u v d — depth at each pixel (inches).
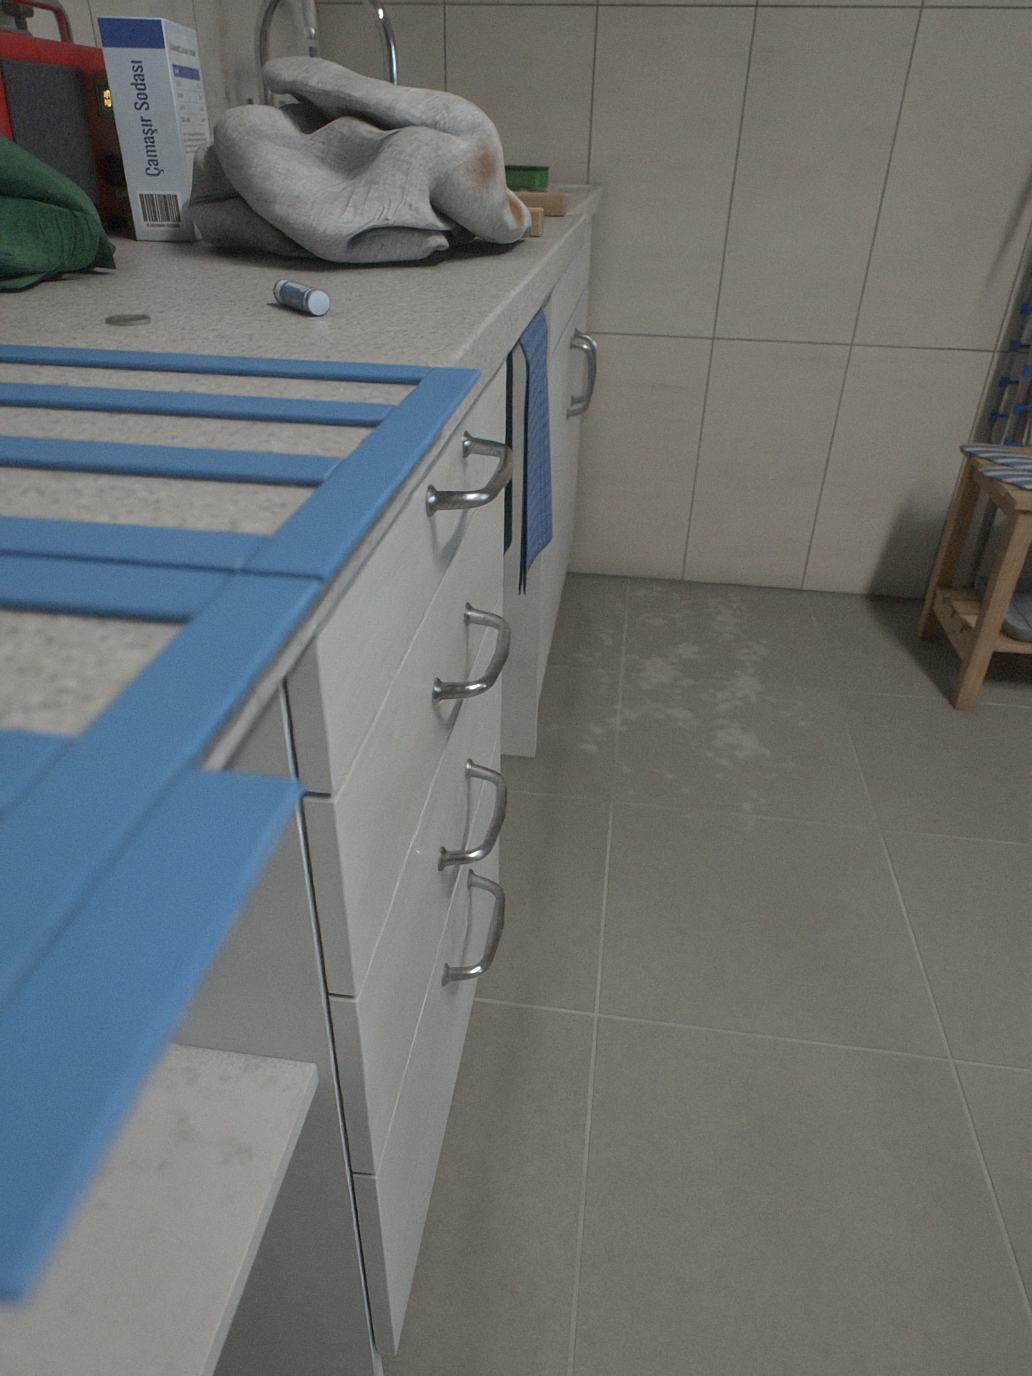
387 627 20.44
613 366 82.74
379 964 22.66
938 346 78.09
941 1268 36.83
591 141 73.77
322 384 15.46
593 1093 43.23
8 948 4.63
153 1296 17.63
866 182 72.60
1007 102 68.66
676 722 70.56
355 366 15.97
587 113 72.80
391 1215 27.23
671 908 53.64
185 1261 18.19
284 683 16.52
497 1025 46.41
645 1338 34.50
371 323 20.32
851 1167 40.37
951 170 71.38
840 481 85.29
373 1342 30.24
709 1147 41.04
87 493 10.74
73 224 23.89
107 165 34.02
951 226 73.35
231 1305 17.79
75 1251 18.31
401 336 19.12
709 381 82.25
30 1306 17.45
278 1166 19.91
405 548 21.45
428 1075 31.69
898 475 84.26
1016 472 67.41
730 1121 42.14
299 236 26.61
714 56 69.70
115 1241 18.49
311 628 10.68
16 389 14.18
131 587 8.24
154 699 6.65
